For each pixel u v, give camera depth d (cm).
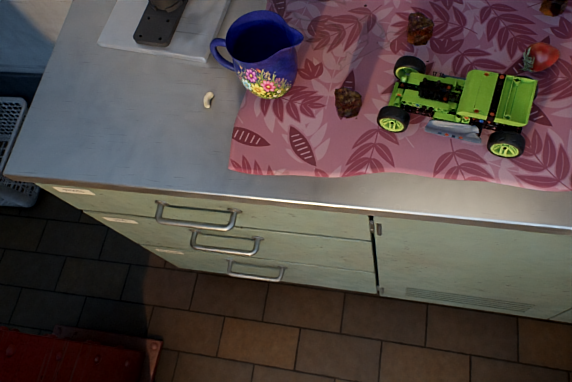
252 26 75.4
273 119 79.7
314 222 84.7
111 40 90.7
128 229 113.0
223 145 79.5
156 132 82.7
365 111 77.3
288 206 75.7
